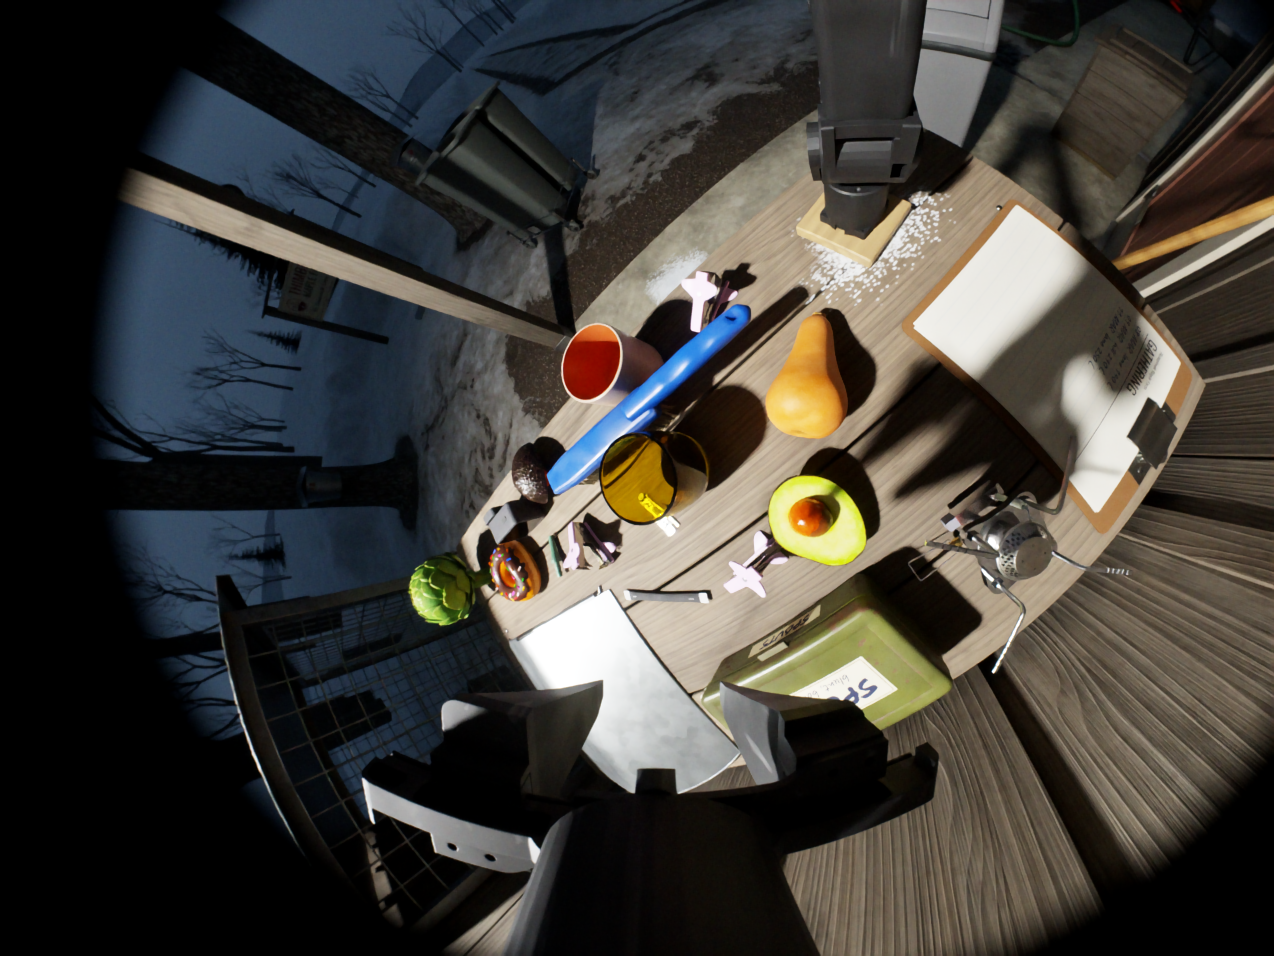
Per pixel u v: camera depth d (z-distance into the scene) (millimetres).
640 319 1336
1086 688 90
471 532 396
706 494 284
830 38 85
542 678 254
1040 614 186
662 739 223
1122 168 644
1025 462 203
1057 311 205
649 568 289
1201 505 97
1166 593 86
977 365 225
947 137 770
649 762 207
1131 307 175
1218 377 126
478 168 983
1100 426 177
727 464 283
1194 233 141
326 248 389
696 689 249
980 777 85
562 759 52
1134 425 162
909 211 271
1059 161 844
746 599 255
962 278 239
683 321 324
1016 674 151
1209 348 153
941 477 225
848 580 229
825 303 280
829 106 126
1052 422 195
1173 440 145
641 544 296
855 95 115
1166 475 152
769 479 269
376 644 393
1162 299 285
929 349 242
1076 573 165
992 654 192
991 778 79
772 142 1304
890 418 246
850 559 215
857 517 220
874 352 259
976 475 216
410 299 699
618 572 299
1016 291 221
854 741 51
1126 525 164
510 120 1027
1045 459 195
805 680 175
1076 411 188
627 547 301
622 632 277
